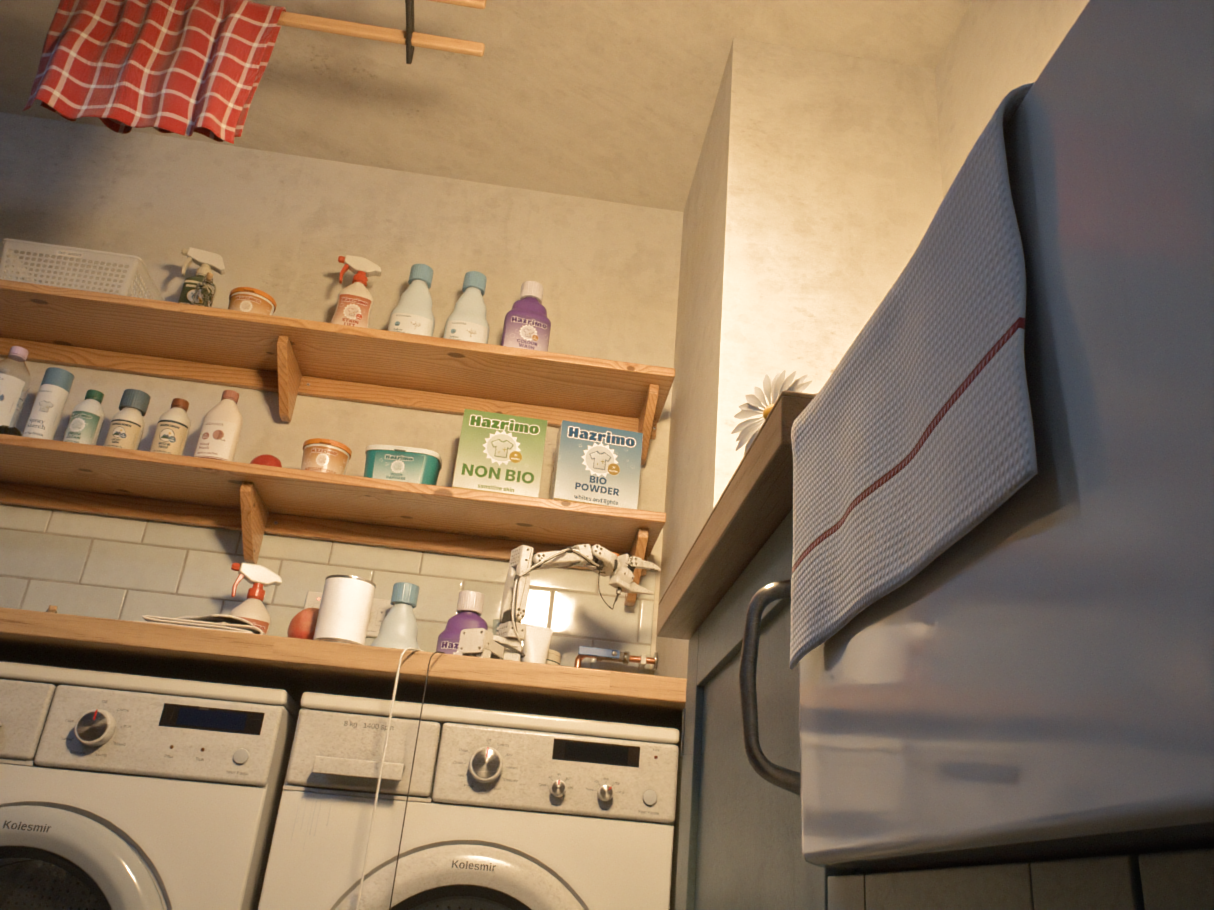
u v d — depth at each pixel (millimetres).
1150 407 273
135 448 2164
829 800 501
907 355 451
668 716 1712
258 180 2655
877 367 490
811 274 1994
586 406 2455
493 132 2560
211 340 2302
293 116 2566
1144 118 291
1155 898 288
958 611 378
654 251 2722
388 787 1527
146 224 2559
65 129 2643
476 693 1656
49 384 2194
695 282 2362
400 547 2289
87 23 1813
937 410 403
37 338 2361
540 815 1543
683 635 1124
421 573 2283
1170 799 248
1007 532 346
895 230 2065
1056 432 321
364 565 2275
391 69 2393
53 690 1528
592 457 2274
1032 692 318
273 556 2257
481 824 1527
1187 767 243
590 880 1515
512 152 2622
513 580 1874
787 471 696
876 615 463
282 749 1590
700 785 1001
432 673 1560
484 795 1539
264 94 2503
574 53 2304
